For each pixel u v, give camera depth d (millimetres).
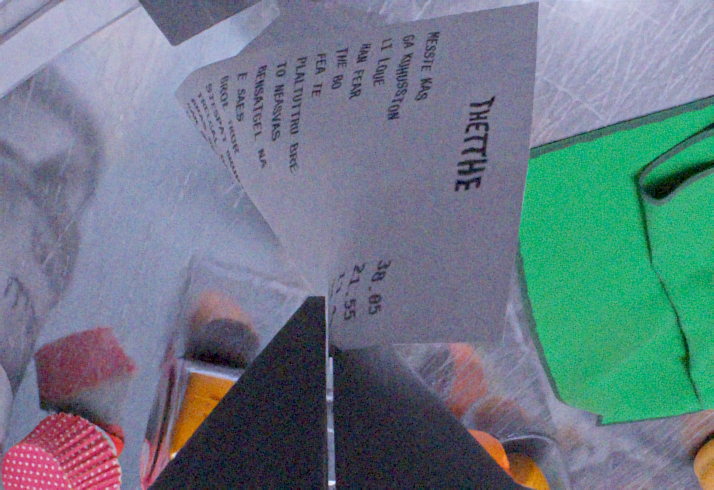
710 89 291
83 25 172
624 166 313
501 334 70
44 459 312
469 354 399
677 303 381
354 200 89
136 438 391
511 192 79
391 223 83
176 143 252
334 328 80
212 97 110
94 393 351
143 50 220
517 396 447
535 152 296
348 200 90
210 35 223
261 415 64
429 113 91
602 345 409
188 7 172
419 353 388
